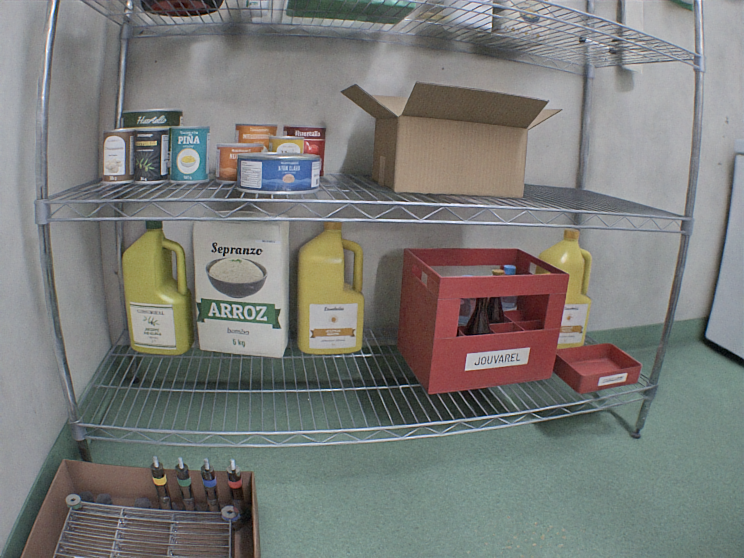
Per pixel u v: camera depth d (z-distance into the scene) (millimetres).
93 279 1077
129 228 1152
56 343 705
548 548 754
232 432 824
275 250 1079
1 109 563
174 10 900
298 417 1173
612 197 1251
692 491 860
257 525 738
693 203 957
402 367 1432
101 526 618
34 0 592
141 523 666
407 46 1212
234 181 919
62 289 872
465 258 1237
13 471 555
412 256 1129
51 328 699
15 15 540
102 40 990
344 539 778
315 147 1053
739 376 1409
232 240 1070
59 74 774
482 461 1037
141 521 722
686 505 818
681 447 1039
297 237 1269
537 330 1067
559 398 1327
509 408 1273
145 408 1105
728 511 765
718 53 1460
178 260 1076
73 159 913
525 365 1080
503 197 1011
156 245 1036
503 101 854
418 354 1088
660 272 1607
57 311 702
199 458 955
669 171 1513
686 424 1145
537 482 956
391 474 981
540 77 1318
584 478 959
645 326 1647
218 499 774
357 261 1196
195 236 1067
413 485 948
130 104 1077
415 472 992
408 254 1157
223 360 1297
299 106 1188
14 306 646
